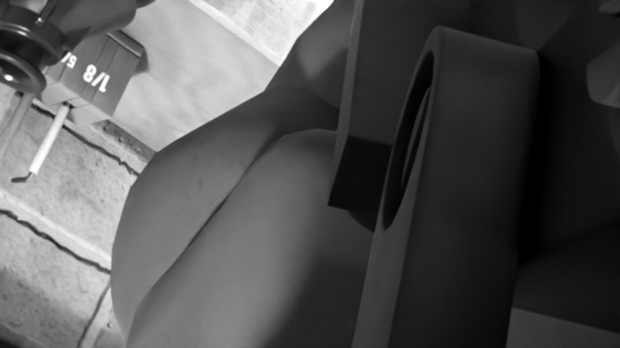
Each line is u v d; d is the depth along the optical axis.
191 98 0.736
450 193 0.052
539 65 0.056
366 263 0.091
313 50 0.112
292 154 0.097
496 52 0.056
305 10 0.550
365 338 0.056
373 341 0.053
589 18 0.050
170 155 0.116
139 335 0.105
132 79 0.744
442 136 0.053
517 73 0.055
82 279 0.815
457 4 0.086
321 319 0.093
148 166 0.124
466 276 0.050
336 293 0.092
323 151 0.096
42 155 0.671
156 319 0.104
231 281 0.097
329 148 0.096
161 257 0.110
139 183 0.121
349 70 0.079
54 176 0.805
